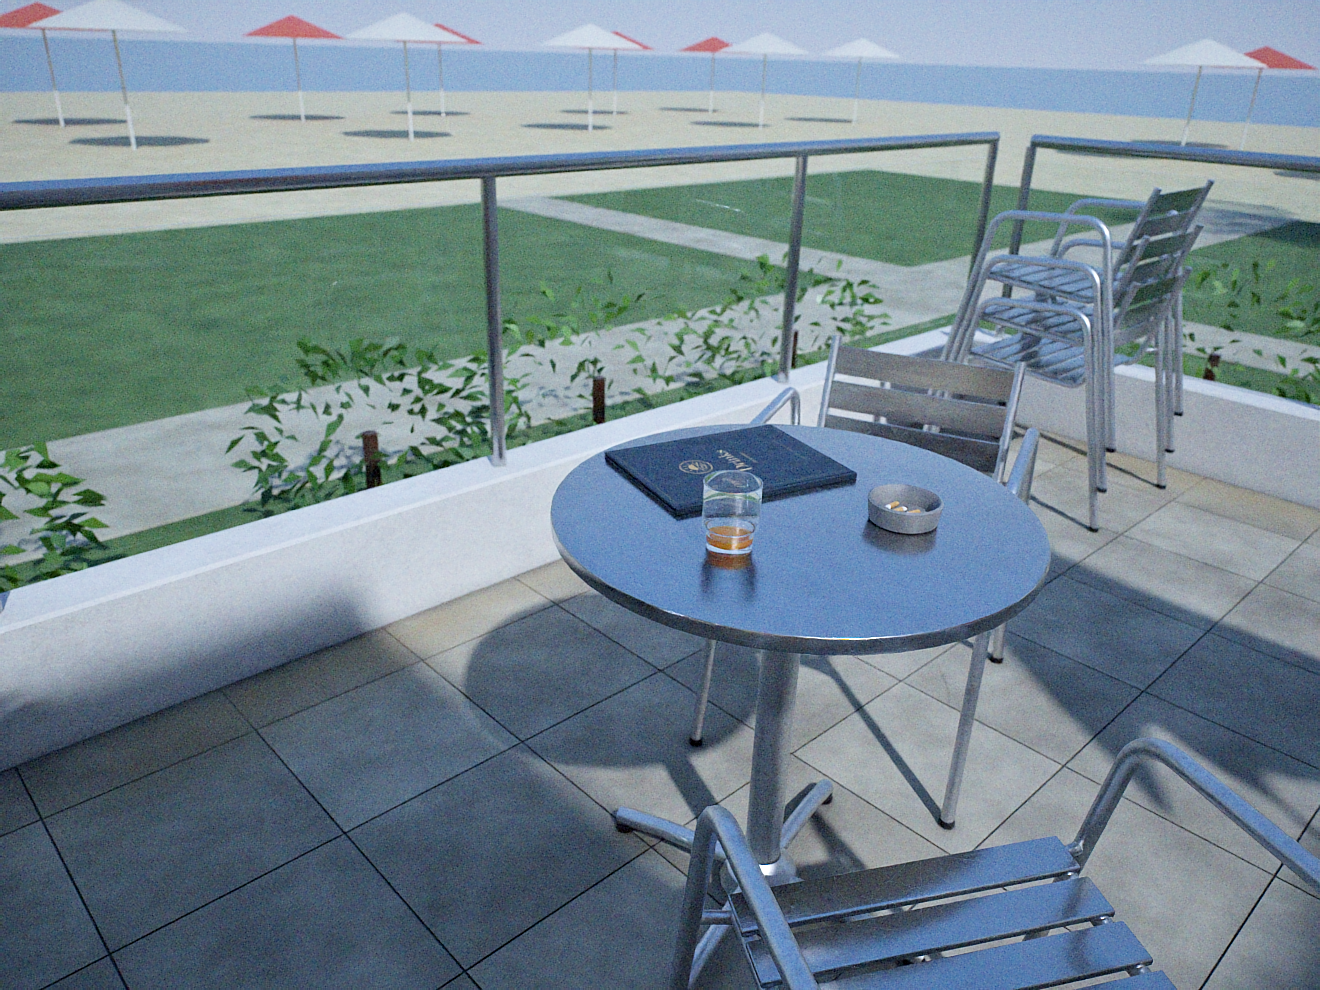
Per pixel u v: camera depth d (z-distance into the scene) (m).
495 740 2.068
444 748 2.040
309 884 1.700
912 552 1.291
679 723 2.139
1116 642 2.492
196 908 1.646
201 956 1.560
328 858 1.755
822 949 1.062
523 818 1.860
